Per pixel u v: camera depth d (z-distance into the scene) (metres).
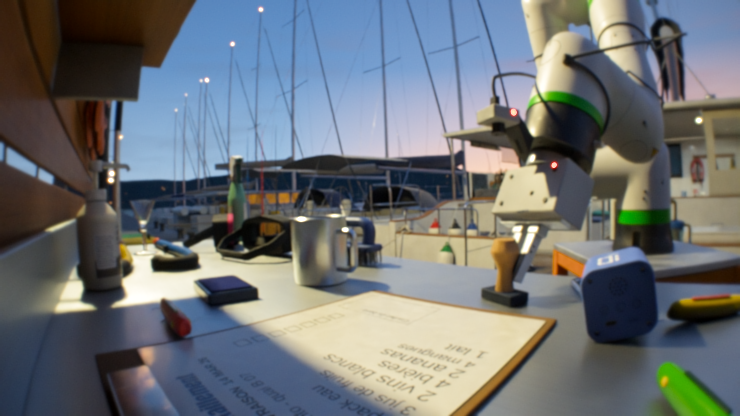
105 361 0.198
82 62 0.442
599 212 6.428
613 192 0.682
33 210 0.339
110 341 0.243
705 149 5.361
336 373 0.216
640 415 0.129
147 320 0.309
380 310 0.351
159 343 0.247
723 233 2.374
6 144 0.229
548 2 0.690
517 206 0.388
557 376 0.193
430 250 5.092
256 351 0.248
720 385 0.120
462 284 0.458
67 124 0.672
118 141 0.920
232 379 0.201
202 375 0.202
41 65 0.324
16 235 0.250
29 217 0.314
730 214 3.198
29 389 0.132
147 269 0.574
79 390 0.156
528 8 0.734
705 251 0.547
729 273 0.446
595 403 0.153
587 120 0.360
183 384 0.186
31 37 0.249
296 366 0.226
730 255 0.468
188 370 0.206
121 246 0.714
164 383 0.183
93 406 0.144
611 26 0.511
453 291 0.426
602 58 0.378
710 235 2.491
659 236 0.596
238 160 1.017
